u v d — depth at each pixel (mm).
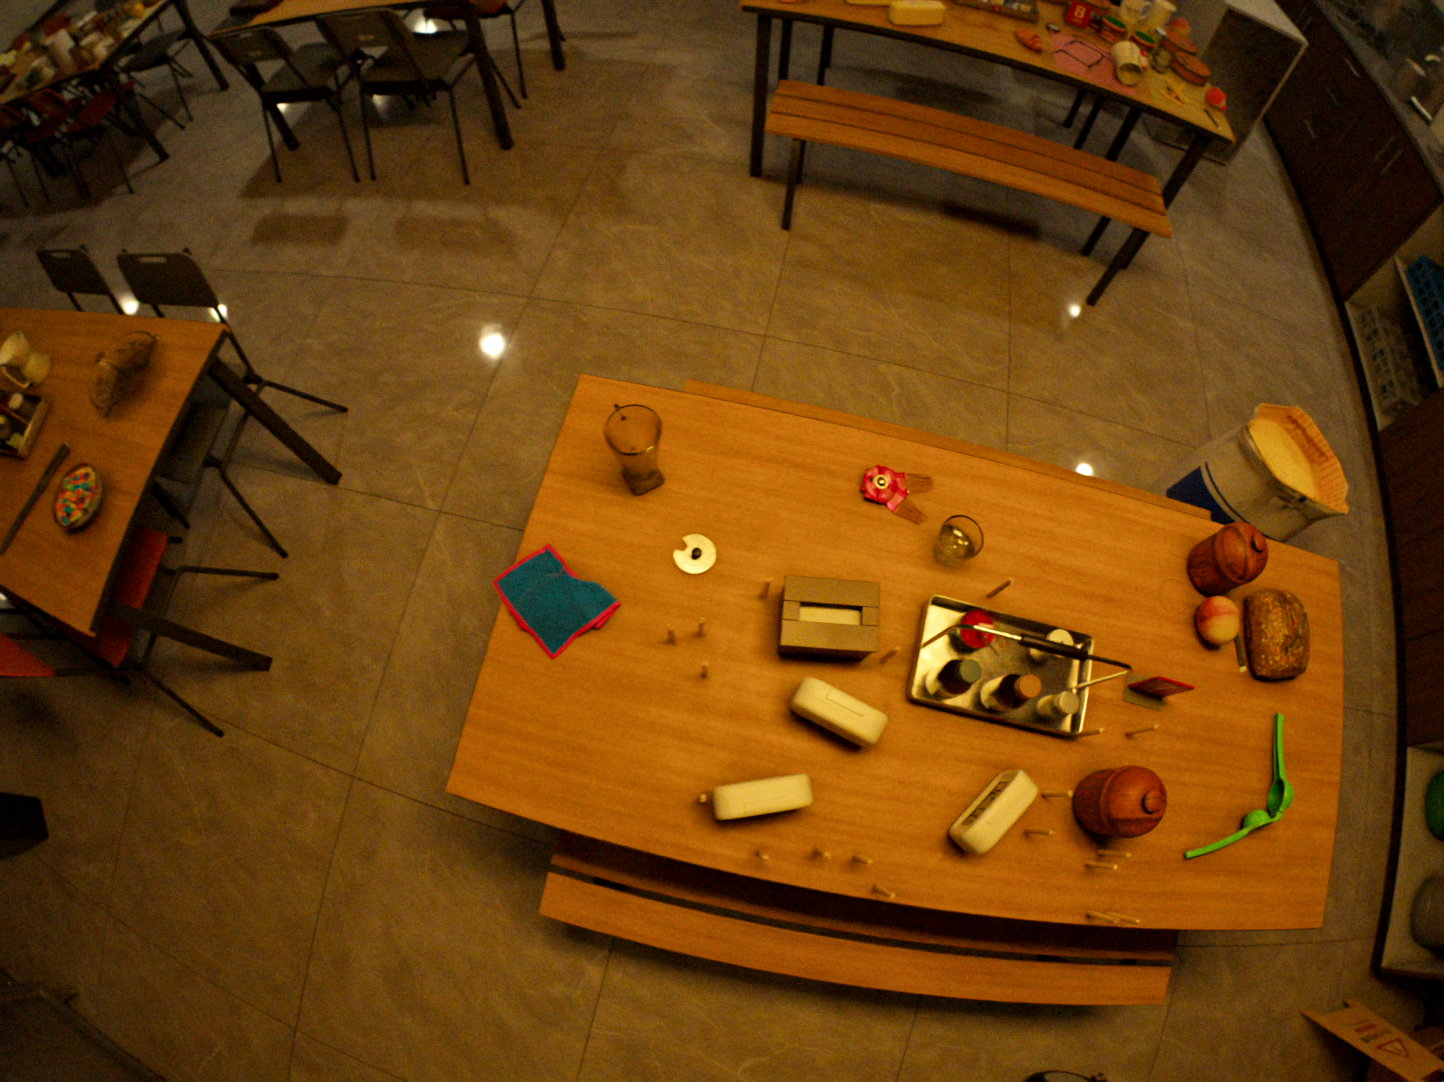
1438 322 1556
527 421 2030
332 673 1778
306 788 1666
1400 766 1537
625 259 2239
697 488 1129
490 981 1501
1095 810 863
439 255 2278
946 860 922
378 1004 1466
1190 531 1088
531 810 960
